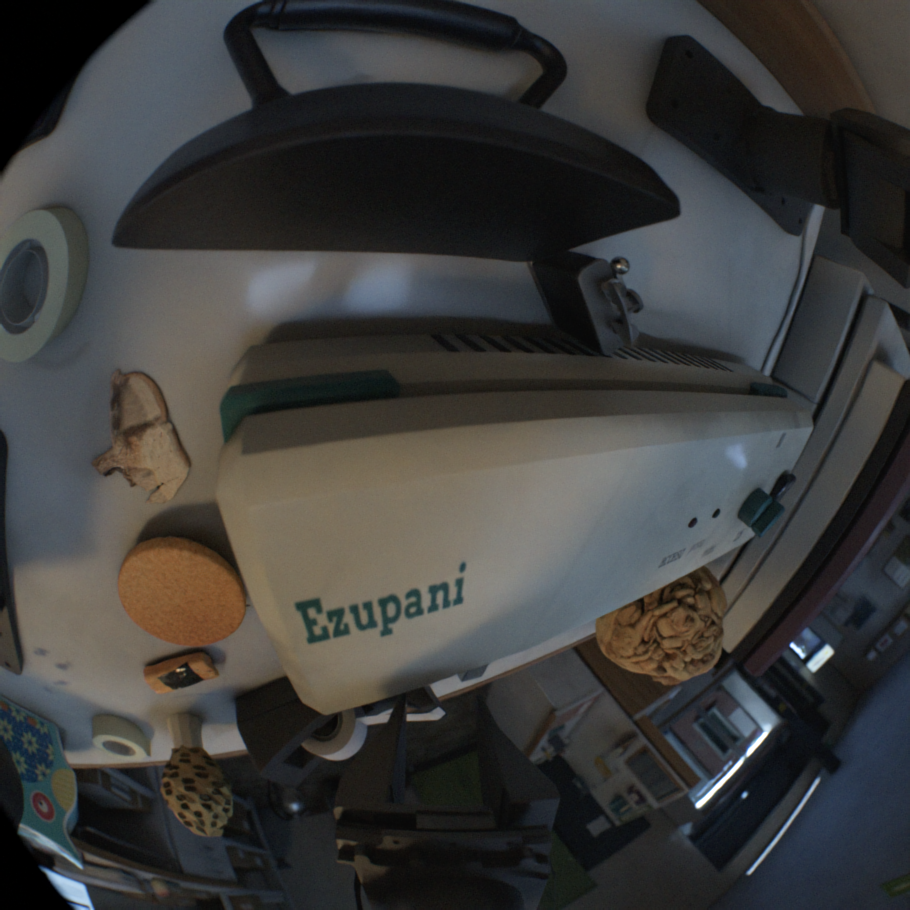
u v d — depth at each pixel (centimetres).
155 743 18.2
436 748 299.2
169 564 12.5
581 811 320.8
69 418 7.7
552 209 10.0
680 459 16.7
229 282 10.3
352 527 9.6
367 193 7.6
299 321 12.9
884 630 458.9
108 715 13.8
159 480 11.9
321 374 11.3
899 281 12.3
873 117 8.6
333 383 10.7
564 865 243.8
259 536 8.1
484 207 9.6
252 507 7.6
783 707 414.2
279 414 9.4
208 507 14.4
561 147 6.8
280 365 10.5
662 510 18.6
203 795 14.5
